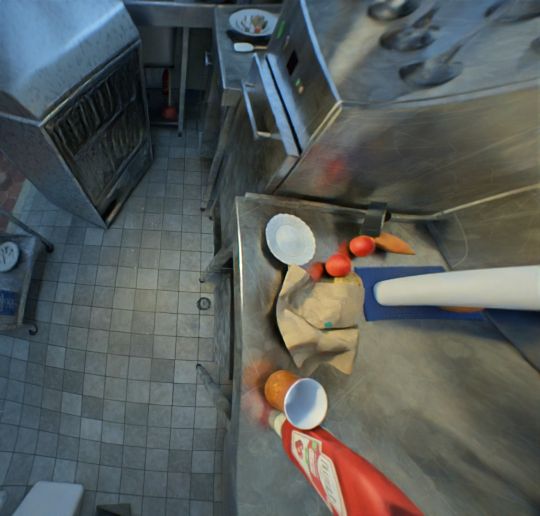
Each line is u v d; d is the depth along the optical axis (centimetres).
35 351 113.4
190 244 136.0
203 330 119.0
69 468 92.6
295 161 33.6
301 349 32.1
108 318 120.9
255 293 38.4
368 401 31.3
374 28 28.2
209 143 129.7
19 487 90.0
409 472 28.6
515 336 34.7
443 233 41.1
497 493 28.7
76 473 91.9
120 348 115.6
